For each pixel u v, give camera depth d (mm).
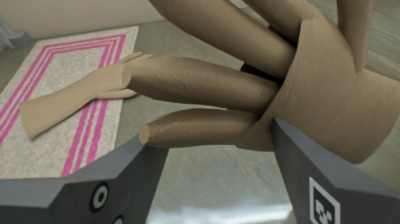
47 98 493
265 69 111
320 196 73
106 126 452
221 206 330
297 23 107
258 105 115
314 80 122
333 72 132
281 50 109
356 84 156
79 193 57
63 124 469
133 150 88
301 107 126
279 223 307
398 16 587
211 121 103
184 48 606
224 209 327
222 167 370
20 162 419
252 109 117
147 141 85
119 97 489
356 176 70
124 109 483
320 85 128
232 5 89
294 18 104
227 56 562
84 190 59
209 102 100
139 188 89
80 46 667
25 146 442
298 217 91
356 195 57
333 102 144
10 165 417
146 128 86
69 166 401
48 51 670
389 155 350
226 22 85
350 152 221
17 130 473
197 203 337
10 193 50
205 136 103
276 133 110
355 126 184
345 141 190
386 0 644
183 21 76
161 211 336
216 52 578
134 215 86
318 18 113
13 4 654
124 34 684
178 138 93
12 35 697
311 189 79
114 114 471
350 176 70
